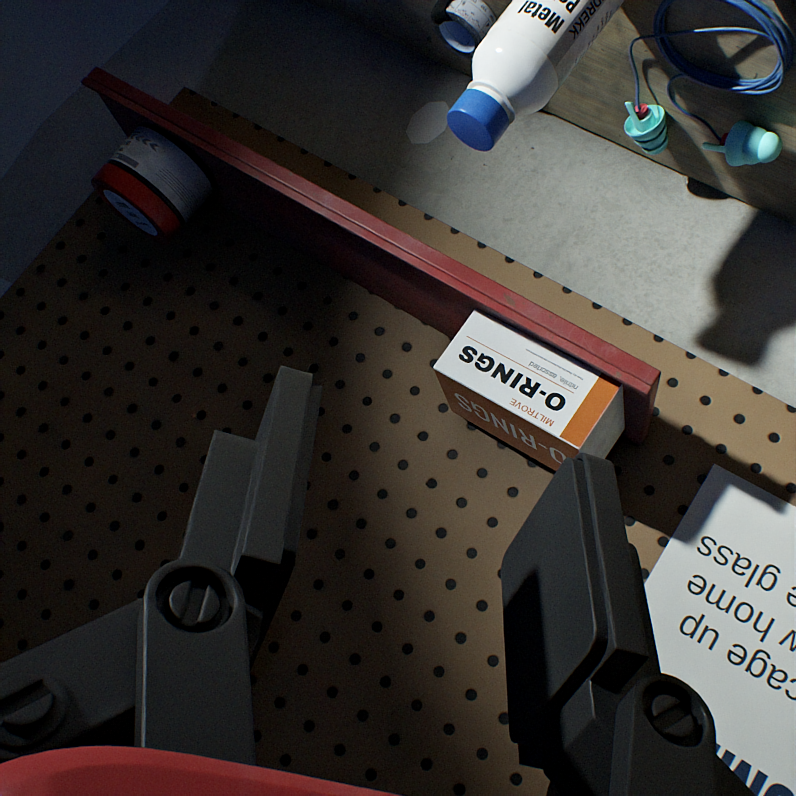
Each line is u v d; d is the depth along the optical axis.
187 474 0.709
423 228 0.757
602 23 0.582
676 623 0.616
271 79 0.869
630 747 0.121
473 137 0.571
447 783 0.602
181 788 0.084
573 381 0.595
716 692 0.597
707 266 0.733
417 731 0.616
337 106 0.845
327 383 0.719
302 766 0.619
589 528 0.146
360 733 0.621
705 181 0.751
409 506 0.673
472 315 0.630
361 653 0.640
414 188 0.801
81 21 0.932
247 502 0.135
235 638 0.113
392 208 0.768
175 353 0.749
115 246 0.797
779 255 0.727
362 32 0.873
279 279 0.760
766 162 0.654
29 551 0.706
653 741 0.123
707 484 0.646
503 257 0.736
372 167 0.815
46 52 0.924
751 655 0.601
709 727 0.127
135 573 0.686
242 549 0.120
